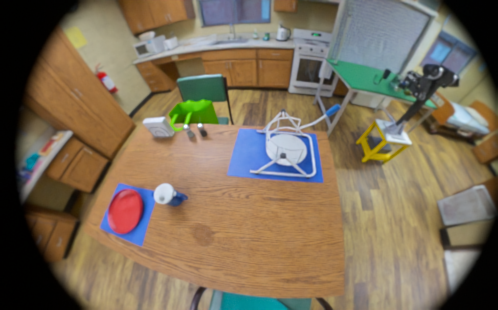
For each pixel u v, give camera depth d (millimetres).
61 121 756
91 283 599
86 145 1129
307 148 664
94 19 854
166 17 1372
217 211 495
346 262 863
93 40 983
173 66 2351
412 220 986
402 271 721
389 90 1013
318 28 1665
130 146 694
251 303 448
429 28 739
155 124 641
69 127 850
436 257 705
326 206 498
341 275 341
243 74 2048
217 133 733
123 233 395
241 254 404
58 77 627
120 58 1503
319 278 344
